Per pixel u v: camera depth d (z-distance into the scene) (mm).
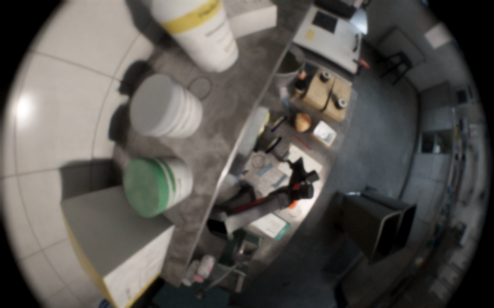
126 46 142
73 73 72
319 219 1585
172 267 253
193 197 220
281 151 731
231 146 201
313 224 1603
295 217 755
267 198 447
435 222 464
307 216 1606
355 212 1093
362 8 403
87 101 132
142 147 228
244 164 622
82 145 157
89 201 133
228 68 189
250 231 806
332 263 1603
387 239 724
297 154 716
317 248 1624
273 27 167
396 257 851
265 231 748
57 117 78
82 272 150
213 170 209
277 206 448
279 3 153
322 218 1577
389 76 1132
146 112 134
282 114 709
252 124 569
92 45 74
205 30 98
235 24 145
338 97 587
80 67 79
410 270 556
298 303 1780
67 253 112
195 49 126
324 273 1643
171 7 56
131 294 134
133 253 127
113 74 158
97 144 197
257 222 749
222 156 205
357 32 477
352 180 1467
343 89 575
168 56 202
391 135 1278
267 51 176
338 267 1592
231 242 708
